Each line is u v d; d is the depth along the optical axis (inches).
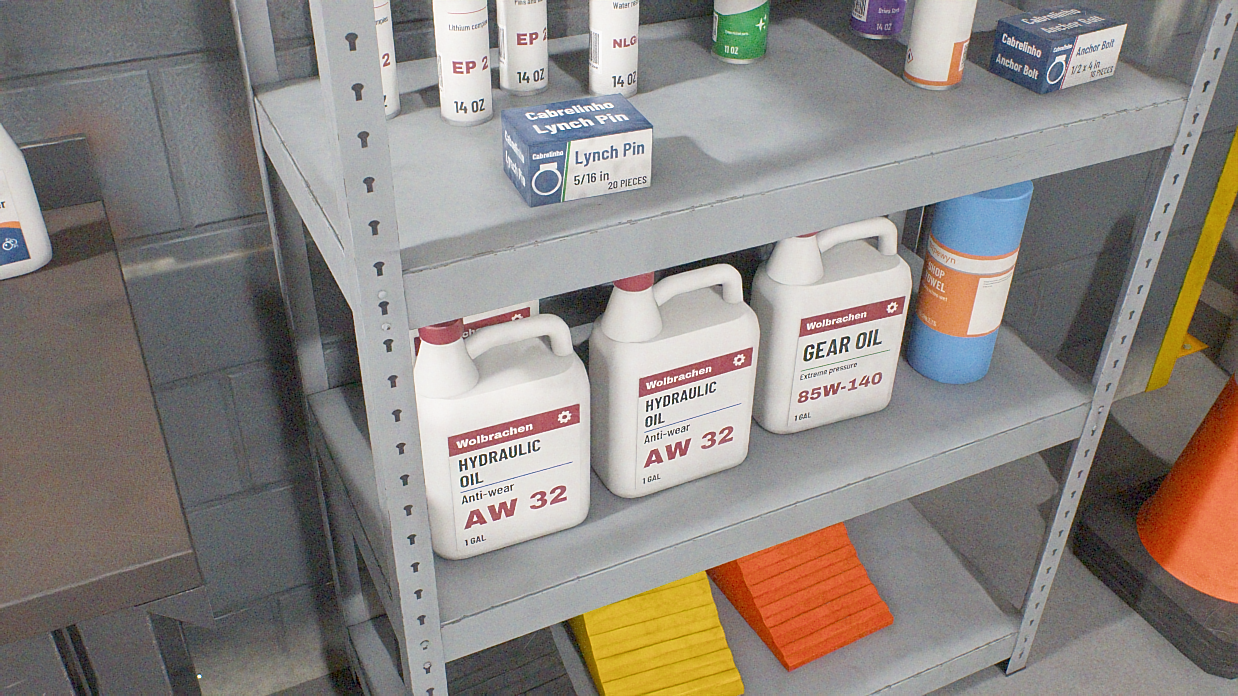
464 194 42.13
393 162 44.18
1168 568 75.56
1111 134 49.65
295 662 70.14
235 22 47.96
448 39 44.97
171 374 56.15
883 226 54.63
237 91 50.32
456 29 44.66
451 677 62.88
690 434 52.85
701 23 57.37
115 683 36.09
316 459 60.77
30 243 43.98
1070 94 50.67
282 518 63.85
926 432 58.15
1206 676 72.95
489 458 47.65
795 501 53.82
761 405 57.43
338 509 65.05
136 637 35.50
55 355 40.27
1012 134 47.16
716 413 52.88
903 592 73.09
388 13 45.45
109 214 50.69
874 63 53.33
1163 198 53.52
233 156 51.78
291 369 59.02
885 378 58.00
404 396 40.13
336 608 69.28
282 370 58.82
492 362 48.05
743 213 42.74
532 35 48.23
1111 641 75.16
